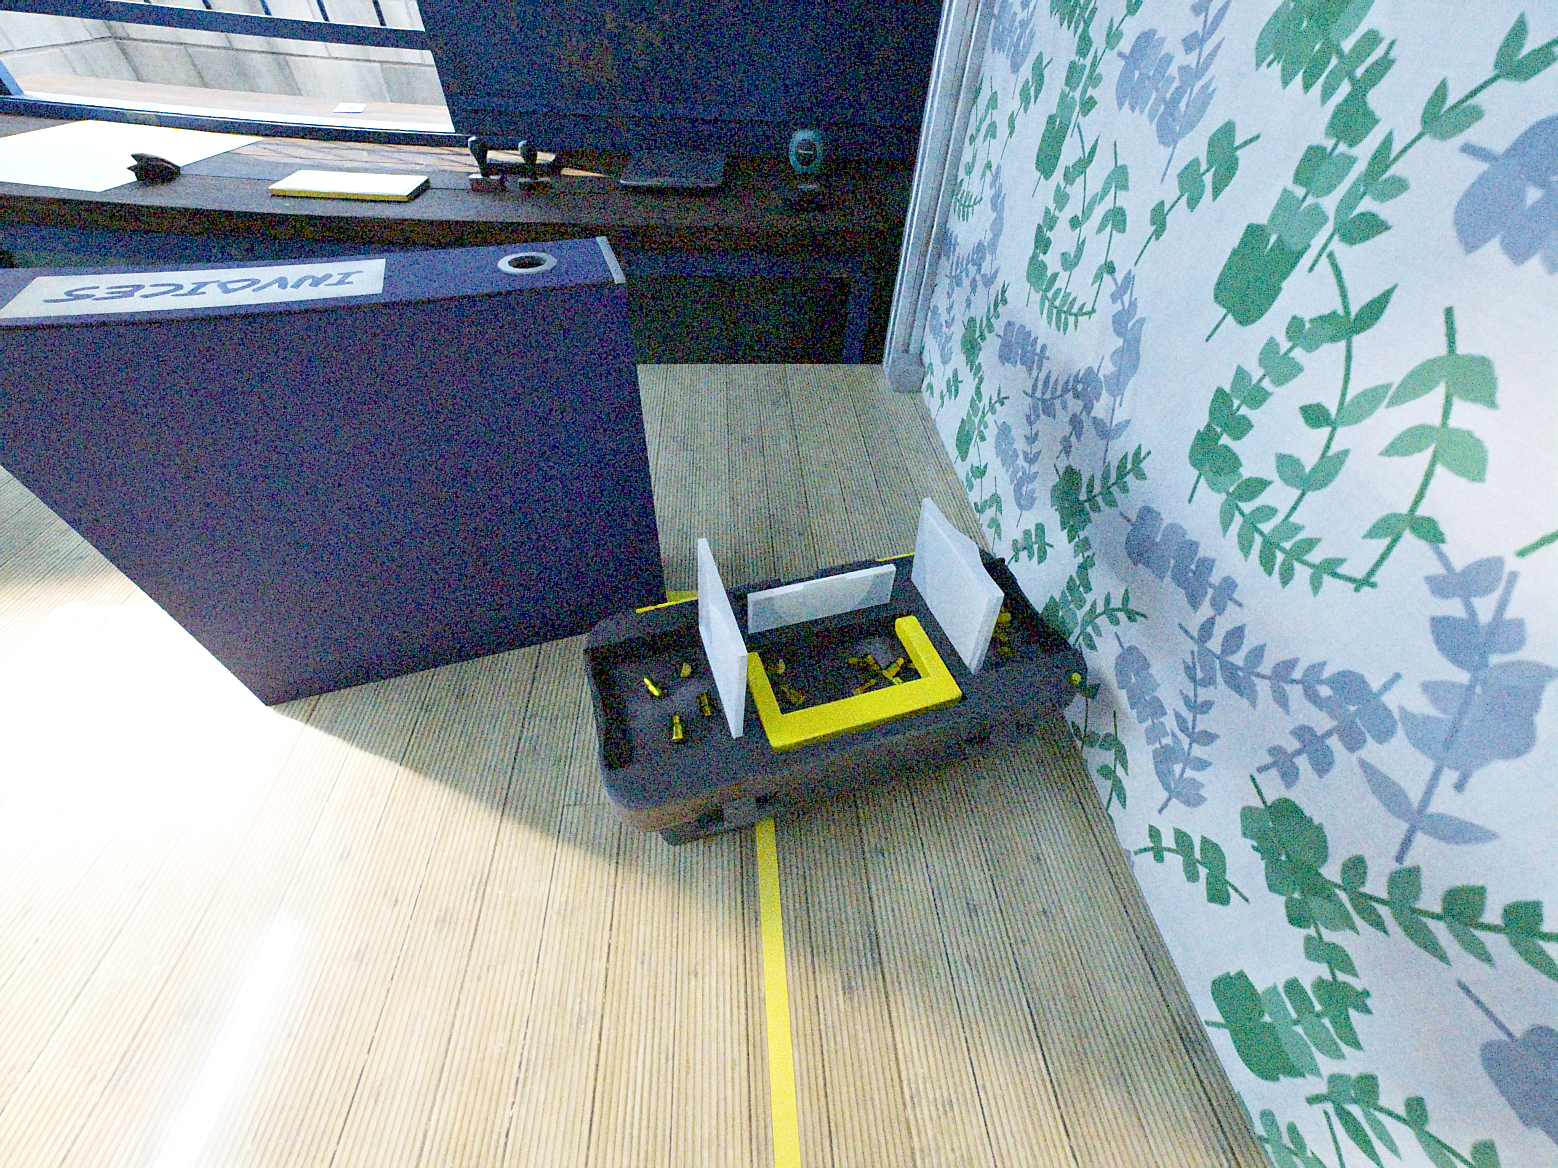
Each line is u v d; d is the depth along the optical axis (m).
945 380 0.738
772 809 0.346
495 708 0.477
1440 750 0.233
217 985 0.350
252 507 0.362
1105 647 0.435
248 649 0.429
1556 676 0.202
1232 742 0.325
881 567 0.398
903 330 0.807
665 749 0.363
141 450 0.324
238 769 0.436
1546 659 0.204
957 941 0.377
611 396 0.388
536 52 1.109
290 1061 0.328
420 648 0.481
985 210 0.612
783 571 0.590
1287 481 0.290
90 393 0.301
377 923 0.372
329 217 0.899
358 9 3.092
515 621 0.494
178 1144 0.307
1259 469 0.305
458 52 1.107
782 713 0.380
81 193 0.898
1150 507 0.384
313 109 1.341
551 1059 0.331
